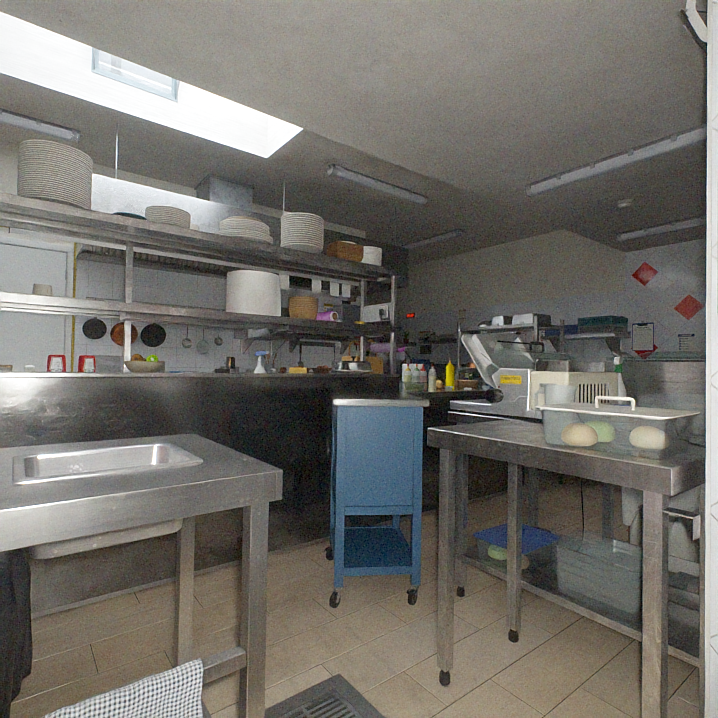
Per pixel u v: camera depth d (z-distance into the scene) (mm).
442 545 1502
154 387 2092
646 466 998
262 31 1905
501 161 3063
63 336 4088
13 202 1766
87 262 4203
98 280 4257
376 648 1680
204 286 4866
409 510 2005
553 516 3224
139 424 2053
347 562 2038
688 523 2129
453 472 1506
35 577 1817
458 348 4577
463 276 7305
